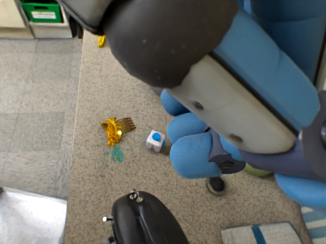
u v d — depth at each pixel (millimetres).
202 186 476
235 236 404
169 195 458
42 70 1799
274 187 494
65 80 1769
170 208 444
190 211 445
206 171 73
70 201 430
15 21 1778
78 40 2044
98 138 510
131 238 249
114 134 506
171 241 253
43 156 1411
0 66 1772
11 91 1654
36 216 1059
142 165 487
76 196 436
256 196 478
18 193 1107
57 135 1502
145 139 523
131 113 558
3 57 1827
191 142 75
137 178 470
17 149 1417
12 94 1640
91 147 496
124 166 481
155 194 456
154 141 485
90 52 661
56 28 1958
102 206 432
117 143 509
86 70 620
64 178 1352
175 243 252
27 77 1742
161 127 546
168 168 490
